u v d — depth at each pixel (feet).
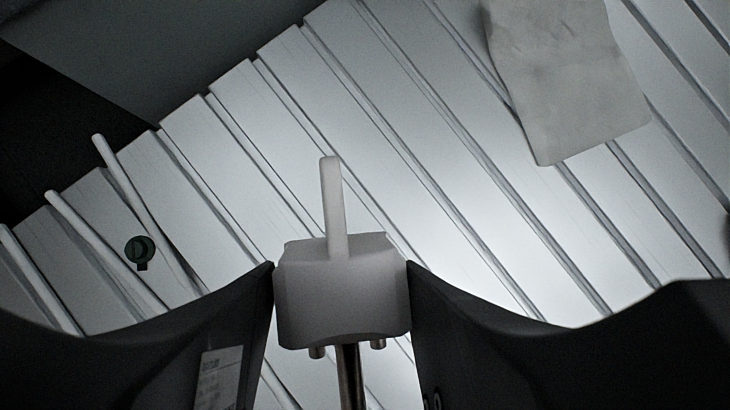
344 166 1.190
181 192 1.114
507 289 1.157
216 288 1.102
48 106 3.584
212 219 1.115
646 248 1.192
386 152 1.161
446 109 1.196
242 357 0.329
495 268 1.197
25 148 3.544
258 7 1.460
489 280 1.154
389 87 1.176
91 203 1.096
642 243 1.192
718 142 1.233
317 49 1.210
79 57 1.134
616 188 1.200
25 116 3.564
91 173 1.102
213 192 1.120
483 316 0.261
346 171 1.189
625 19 1.242
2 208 3.352
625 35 1.238
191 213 1.112
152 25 1.207
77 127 3.587
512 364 0.197
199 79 1.619
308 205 1.135
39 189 3.526
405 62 1.218
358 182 1.166
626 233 1.191
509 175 1.181
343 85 1.167
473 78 1.195
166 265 1.097
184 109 1.132
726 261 1.206
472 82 1.194
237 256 1.112
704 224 1.210
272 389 1.065
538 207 1.179
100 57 1.184
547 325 0.235
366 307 0.383
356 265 0.380
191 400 0.225
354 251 0.404
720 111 1.246
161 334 0.212
